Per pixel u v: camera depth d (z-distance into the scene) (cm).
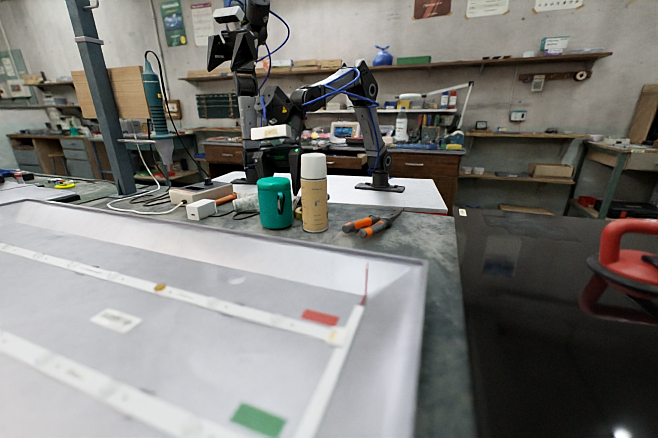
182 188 83.8
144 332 32.1
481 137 262.4
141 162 427.9
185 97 362.0
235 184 120.8
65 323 33.5
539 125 244.3
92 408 23.8
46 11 395.9
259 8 76.9
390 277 39.2
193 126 372.4
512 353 28.0
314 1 273.9
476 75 248.3
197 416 23.1
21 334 31.9
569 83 228.6
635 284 38.2
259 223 69.6
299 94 72.6
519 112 242.2
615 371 26.0
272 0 287.0
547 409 22.7
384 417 20.2
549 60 218.9
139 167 386.6
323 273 41.6
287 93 313.3
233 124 350.3
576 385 24.7
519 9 224.6
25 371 27.3
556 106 236.2
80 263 47.0
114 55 379.6
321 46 285.0
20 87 454.0
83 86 89.0
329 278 40.9
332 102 299.4
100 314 34.9
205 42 327.4
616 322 32.0
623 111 222.9
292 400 24.4
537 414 22.4
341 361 28.0
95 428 22.3
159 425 22.4
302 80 301.3
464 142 268.5
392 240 59.9
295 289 39.7
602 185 242.7
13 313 35.3
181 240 51.4
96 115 91.1
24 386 25.8
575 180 246.4
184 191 80.6
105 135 87.0
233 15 74.0
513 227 58.4
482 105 254.0
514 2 224.3
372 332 30.3
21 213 67.1
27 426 22.5
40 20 405.3
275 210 63.3
